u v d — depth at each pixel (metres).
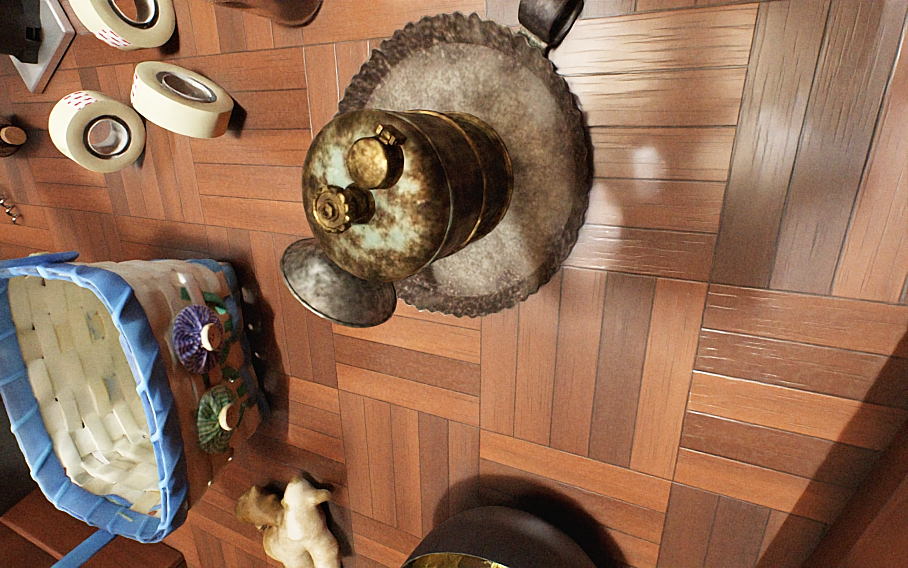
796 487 0.228
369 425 0.344
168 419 0.262
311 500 0.374
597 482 0.275
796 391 0.215
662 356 0.236
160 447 0.263
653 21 0.196
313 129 0.286
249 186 0.323
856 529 0.207
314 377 0.354
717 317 0.220
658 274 0.225
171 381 0.271
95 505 0.316
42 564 0.543
